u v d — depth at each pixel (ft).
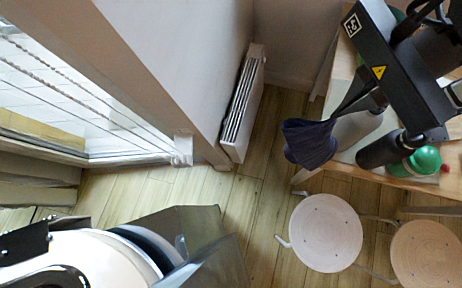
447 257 2.890
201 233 2.626
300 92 5.167
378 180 2.210
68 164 4.160
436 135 2.234
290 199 4.526
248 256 4.247
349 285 4.116
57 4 0.867
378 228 4.378
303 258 2.888
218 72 2.515
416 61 0.582
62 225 1.987
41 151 3.392
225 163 4.172
